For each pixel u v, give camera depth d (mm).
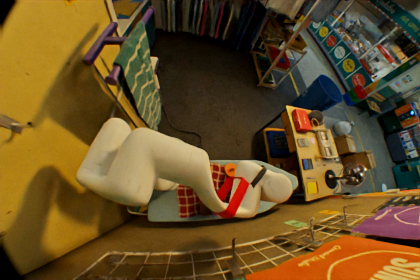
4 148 142
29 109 197
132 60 338
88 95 419
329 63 4335
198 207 754
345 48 3606
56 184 280
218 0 2071
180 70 2212
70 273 195
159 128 1748
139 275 261
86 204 407
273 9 1254
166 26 2178
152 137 222
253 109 2290
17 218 151
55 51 241
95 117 479
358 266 143
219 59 2573
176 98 1984
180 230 669
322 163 1264
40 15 166
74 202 346
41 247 190
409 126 2992
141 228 652
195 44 2587
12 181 154
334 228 469
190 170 236
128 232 565
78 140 384
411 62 1851
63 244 263
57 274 174
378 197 726
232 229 676
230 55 2717
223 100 2194
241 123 2115
